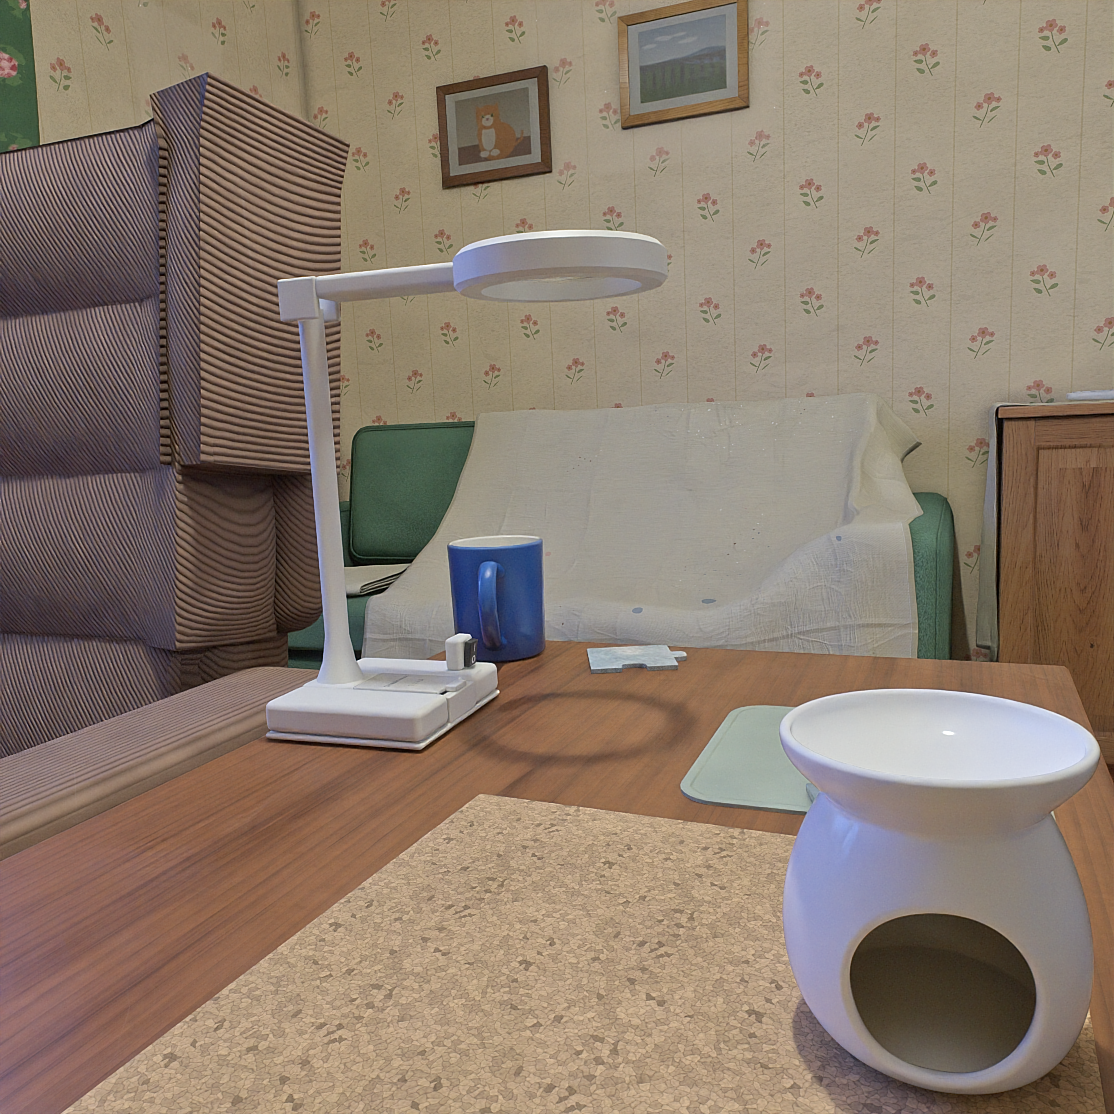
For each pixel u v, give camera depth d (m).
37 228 0.847
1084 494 1.909
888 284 2.392
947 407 2.383
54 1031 0.320
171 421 0.789
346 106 2.885
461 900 0.384
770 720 0.596
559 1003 0.313
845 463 2.126
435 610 2.038
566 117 2.637
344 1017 0.312
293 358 0.822
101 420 0.831
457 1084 0.278
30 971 0.356
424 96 2.786
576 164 2.646
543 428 2.475
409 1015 0.311
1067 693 0.632
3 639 0.889
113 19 2.279
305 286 0.599
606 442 2.395
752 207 2.487
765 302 2.510
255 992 0.328
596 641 1.876
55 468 0.863
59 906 0.405
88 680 0.843
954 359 2.361
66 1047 0.311
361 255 2.943
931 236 2.340
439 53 2.749
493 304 2.802
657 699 0.658
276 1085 0.281
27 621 0.872
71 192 0.836
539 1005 0.313
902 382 2.414
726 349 2.566
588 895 0.383
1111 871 0.394
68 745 0.635
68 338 0.845
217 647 0.849
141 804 0.513
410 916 0.373
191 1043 0.302
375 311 2.954
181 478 0.791
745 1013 0.304
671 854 0.415
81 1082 0.294
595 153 2.621
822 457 2.163
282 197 0.812
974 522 2.400
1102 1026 0.298
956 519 2.414
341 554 0.638
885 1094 0.266
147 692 0.823
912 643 1.679
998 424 2.220
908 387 2.410
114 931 0.382
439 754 0.568
